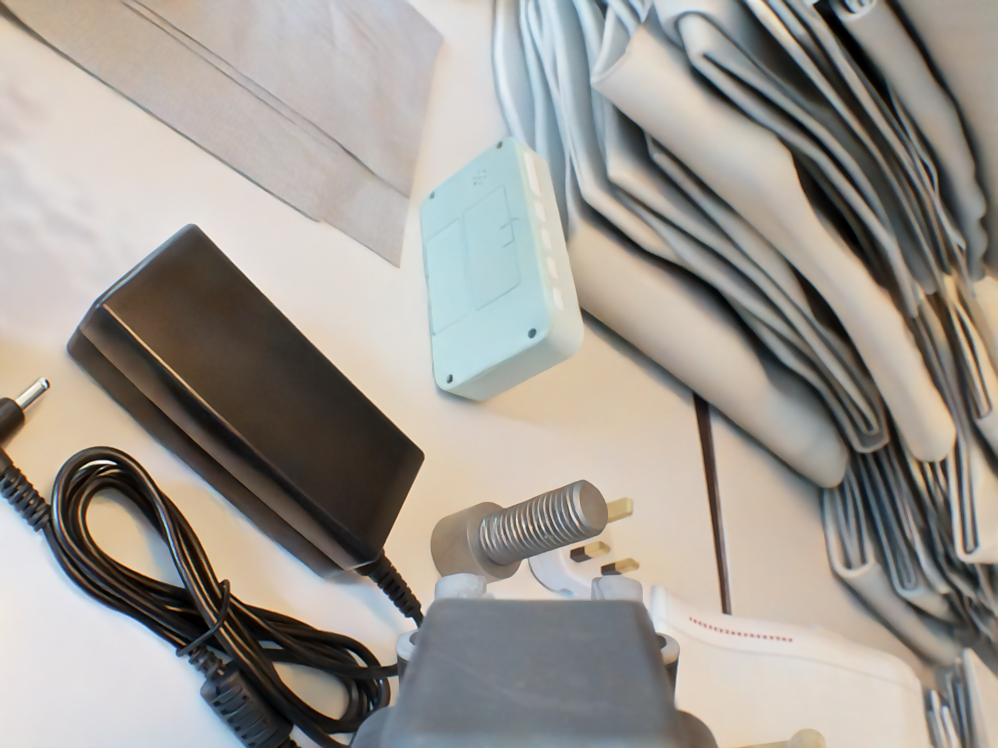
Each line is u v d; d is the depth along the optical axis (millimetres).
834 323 527
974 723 578
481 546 246
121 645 157
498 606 93
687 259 409
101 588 154
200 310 183
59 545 149
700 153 350
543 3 515
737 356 464
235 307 193
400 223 319
